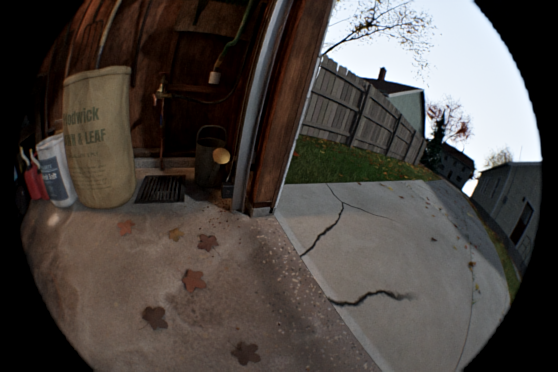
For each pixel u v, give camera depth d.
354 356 0.235
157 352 0.144
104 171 0.373
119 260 0.310
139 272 0.322
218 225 0.629
